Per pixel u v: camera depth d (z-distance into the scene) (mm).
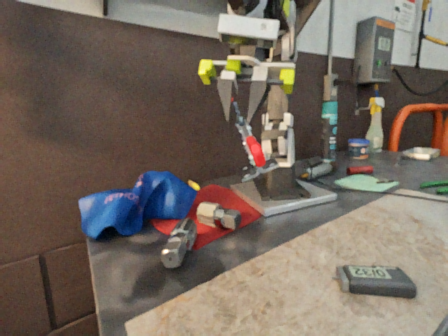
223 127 905
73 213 666
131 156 730
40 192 620
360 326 272
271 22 351
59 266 662
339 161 1092
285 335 263
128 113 710
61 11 599
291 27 576
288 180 644
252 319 284
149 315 297
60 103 619
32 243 625
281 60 608
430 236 450
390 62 1367
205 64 416
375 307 297
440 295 314
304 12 936
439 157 1082
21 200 602
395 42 1561
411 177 810
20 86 575
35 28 577
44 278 651
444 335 268
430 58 1898
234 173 963
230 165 947
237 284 342
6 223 593
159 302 317
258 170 300
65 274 672
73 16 613
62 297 676
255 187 711
